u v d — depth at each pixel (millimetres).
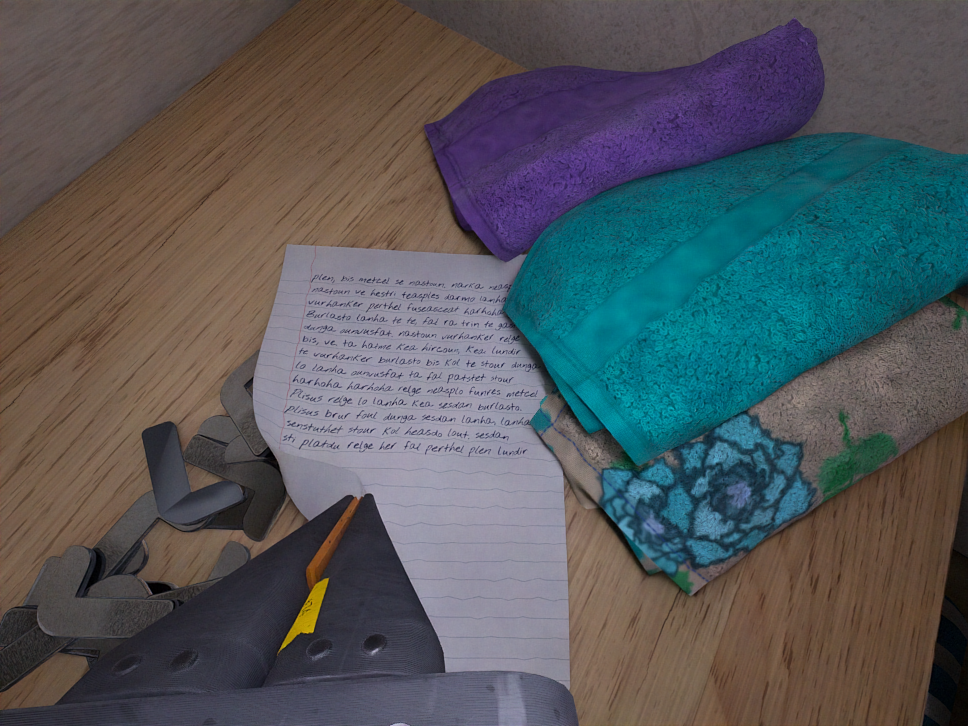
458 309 226
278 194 240
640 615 187
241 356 208
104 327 207
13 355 199
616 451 172
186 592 162
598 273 167
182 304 214
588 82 232
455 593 178
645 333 149
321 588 100
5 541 175
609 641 182
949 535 211
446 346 219
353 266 229
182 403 199
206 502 178
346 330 216
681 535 166
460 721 58
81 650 157
